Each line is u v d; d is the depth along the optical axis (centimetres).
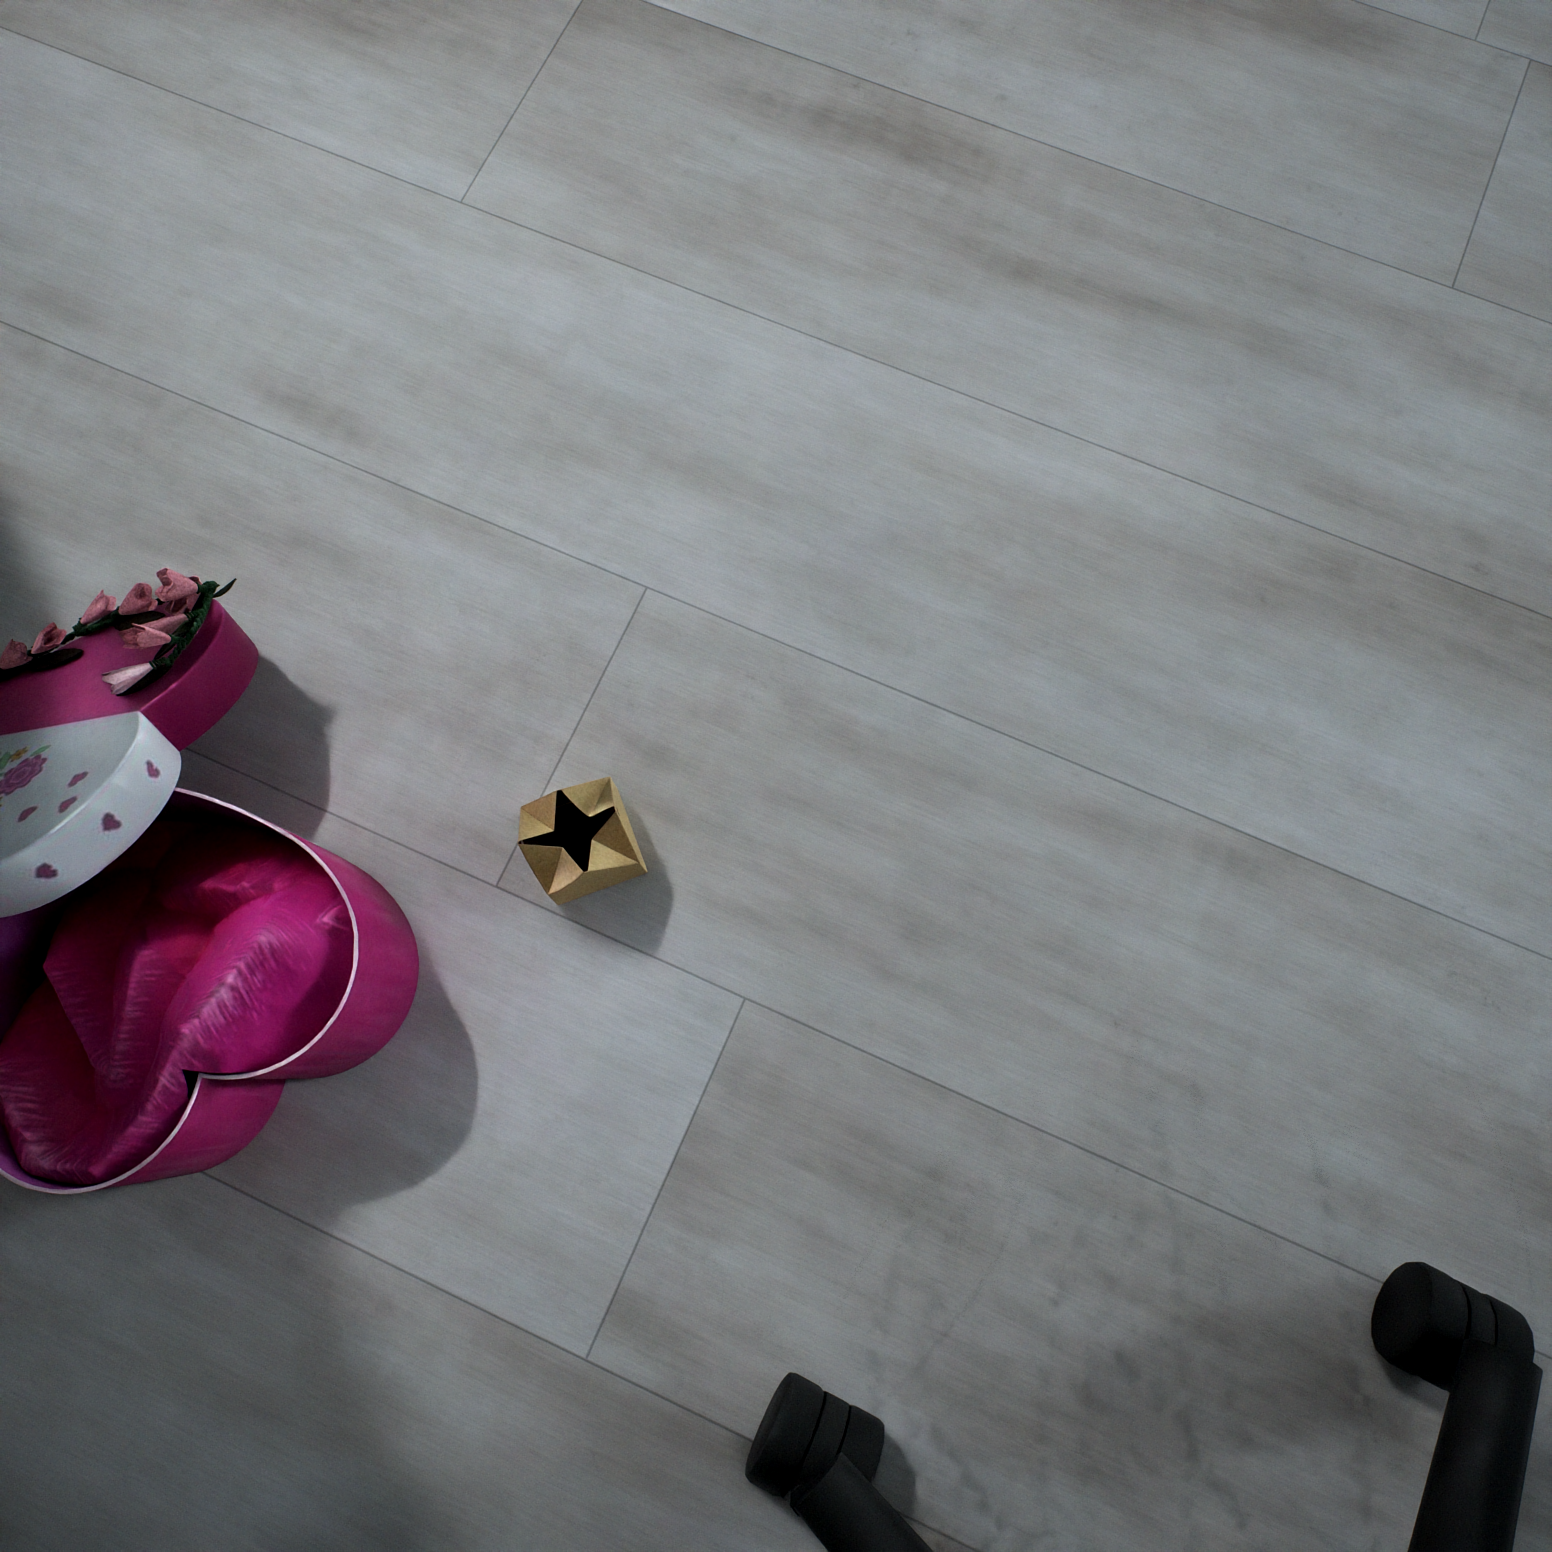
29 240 72.1
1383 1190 58.2
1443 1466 48.2
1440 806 63.1
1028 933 61.4
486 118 74.4
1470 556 66.8
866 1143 58.7
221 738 64.1
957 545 67.0
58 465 68.3
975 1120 59.0
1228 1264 57.3
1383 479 68.0
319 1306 56.9
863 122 74.3
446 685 64.8
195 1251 57.5
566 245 72.0
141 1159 50.8
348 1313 56.8
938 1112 59.1
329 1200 58.1
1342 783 63.4
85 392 69.5
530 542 67.0
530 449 68.5
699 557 66.8
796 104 74.7
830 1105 59.2
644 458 68.4
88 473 68.1
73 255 71.9
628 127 74.2
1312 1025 60.2
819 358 70.0
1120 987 60.7
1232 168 73.4
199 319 70.7
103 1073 51.8
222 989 49.6
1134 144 73.9
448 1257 57.4
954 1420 55.6
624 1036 60.1
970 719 64.3
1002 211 72.6
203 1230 57.7
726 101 74.7
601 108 74.6
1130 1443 55.3
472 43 75.9
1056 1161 58.5
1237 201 72.8
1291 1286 57.1
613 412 69.1
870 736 64.1
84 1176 50.4
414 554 66.8
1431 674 65.0
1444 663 65.1
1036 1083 59.5
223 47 75.8
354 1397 55.8
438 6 76.6
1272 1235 57.6
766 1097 59.3
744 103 74.7
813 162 73.5
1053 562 66.7
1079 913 61.6
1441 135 74.0
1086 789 63.3
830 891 61.9
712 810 63.1
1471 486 67.9
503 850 62.5
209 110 74.6
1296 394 69.4
